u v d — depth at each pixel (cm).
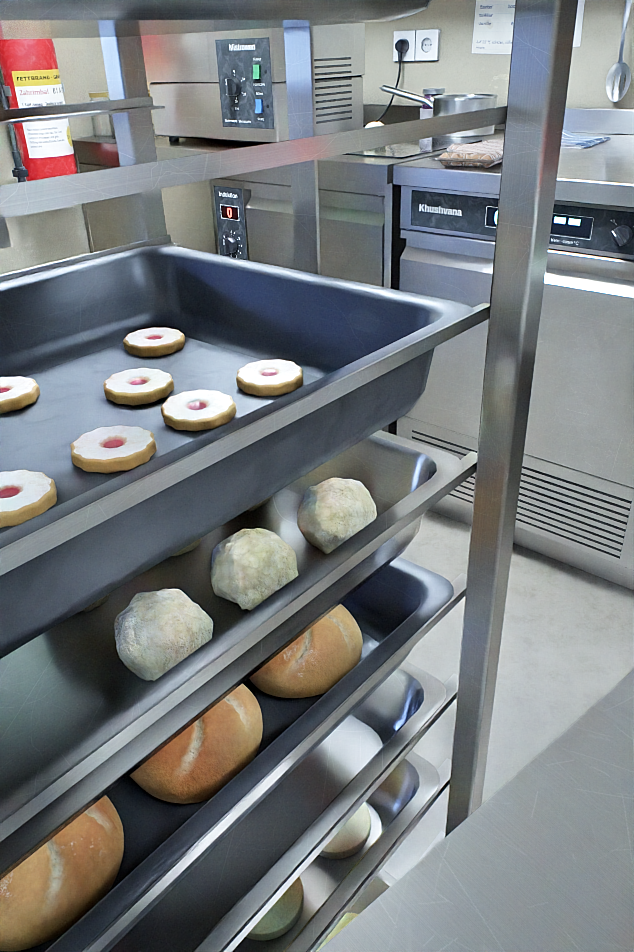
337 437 41.1
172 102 205.4
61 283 57.2
